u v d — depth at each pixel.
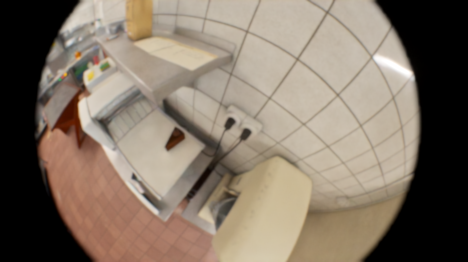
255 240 0.194
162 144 0.485
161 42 0.235
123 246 0.382
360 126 0.182
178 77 0.169
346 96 0.178
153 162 0.424
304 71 0.217
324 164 0.354
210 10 0.209
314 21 0.122
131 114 0.504
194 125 0.736
